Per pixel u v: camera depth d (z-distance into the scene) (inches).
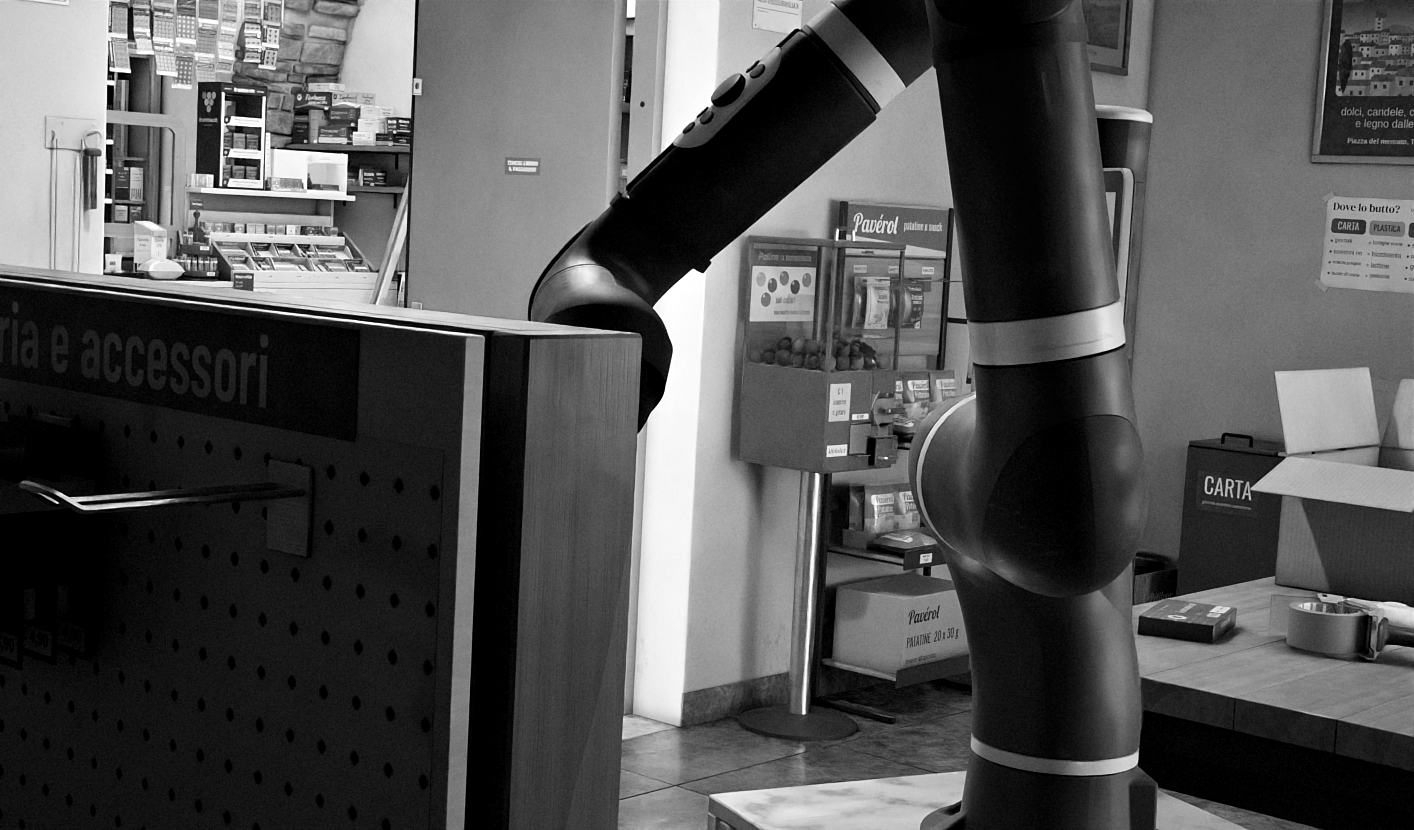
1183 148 270.88
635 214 60.11
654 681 218.68
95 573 40.78
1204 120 268.65
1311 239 259.26
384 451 34.46
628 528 36.49
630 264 60.51
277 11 357.91
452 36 233.97
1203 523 257.17
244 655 37.44
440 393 33.43
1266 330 263.95
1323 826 92.88
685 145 60.03
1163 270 273.64
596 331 36.16
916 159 236.84
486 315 232.03
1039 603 62.39
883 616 225.24
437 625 33.73
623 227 60.38
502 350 34.54
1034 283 52.94
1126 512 54.49
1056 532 54.17
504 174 229.01
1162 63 272.45
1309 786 93.26
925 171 238.41
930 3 53.63
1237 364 266.91
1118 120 61.22
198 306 37.99
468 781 35.61
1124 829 63.12
